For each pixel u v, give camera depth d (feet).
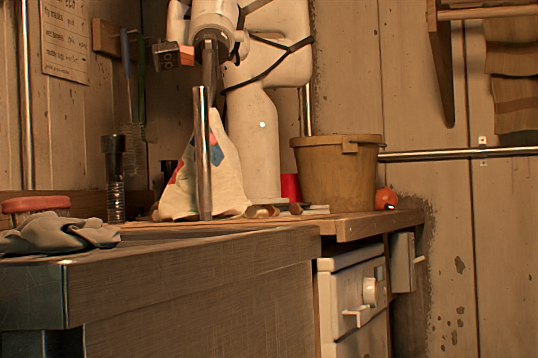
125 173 10.354
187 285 4.181
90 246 4.308
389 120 10.552
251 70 8.445
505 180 10.372
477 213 10.406
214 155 6.972
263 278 5.342
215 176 6.950
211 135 6.992
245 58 7.853
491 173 10.392
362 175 9.534
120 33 9.852
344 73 10.627
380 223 7.843
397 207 10.526
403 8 10.548
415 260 8.899
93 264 3.352
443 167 10.464
